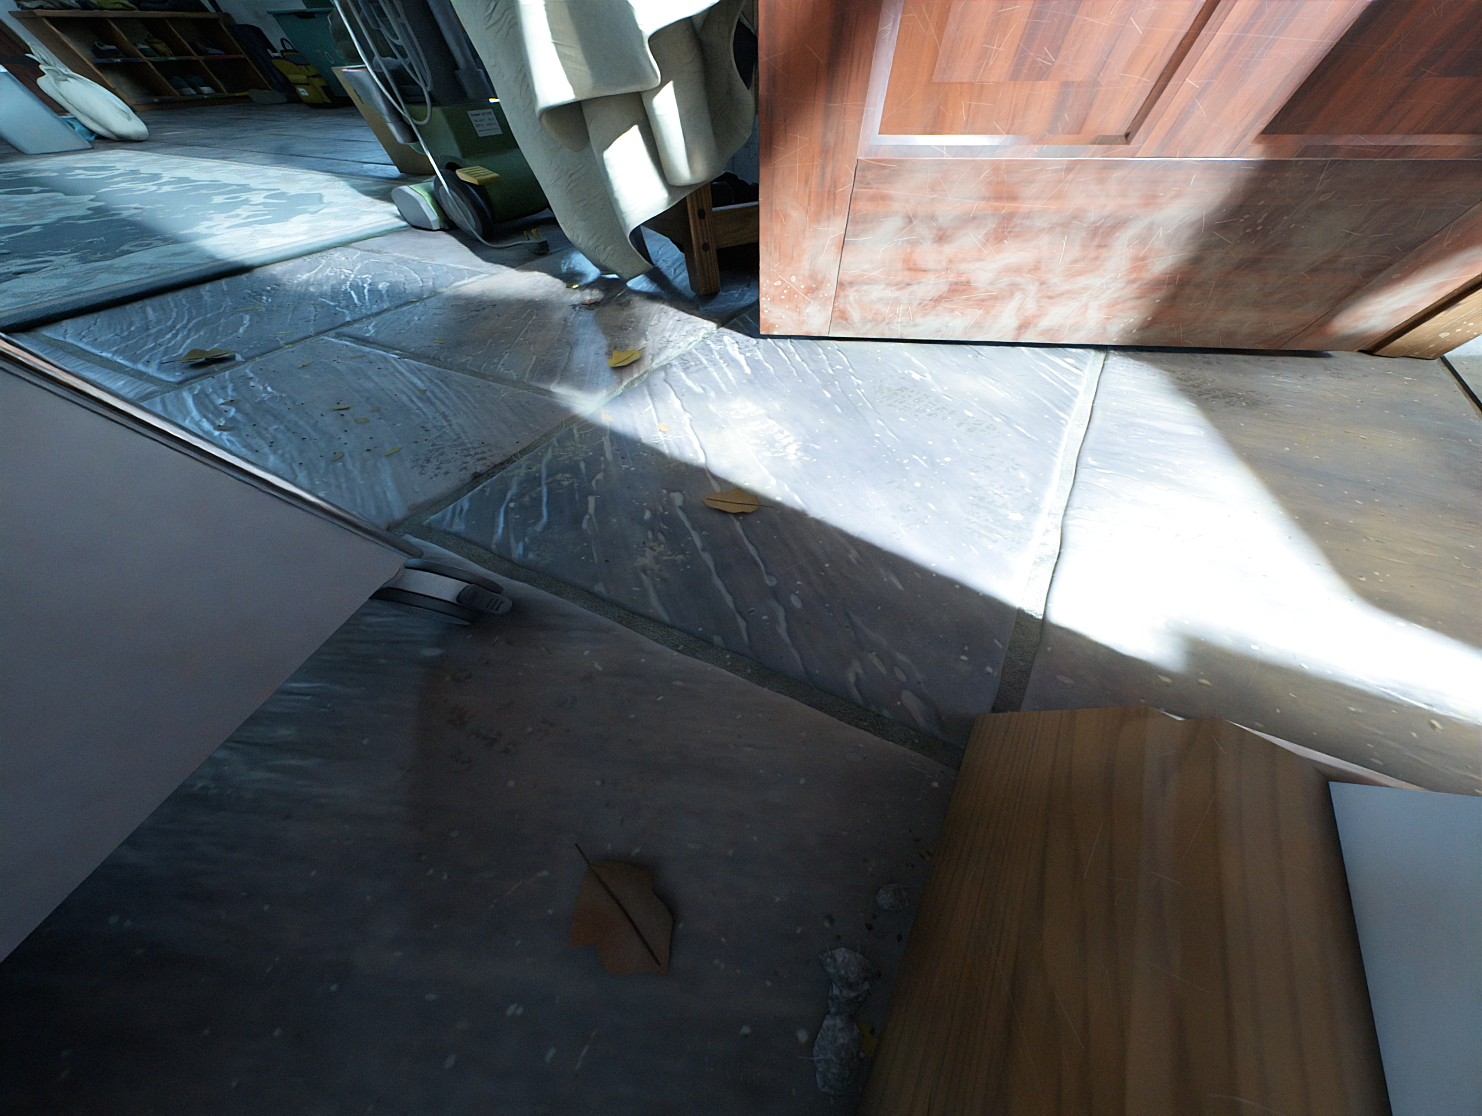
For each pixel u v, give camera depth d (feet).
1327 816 0.353
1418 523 1.271
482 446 1.559
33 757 0.485
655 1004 0.656
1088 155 1.322
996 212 1.481
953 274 1.690
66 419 0.452
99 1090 0.611
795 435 1.584
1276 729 0.901
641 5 1.111
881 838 0.788
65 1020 0.655
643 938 0.694
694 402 1.729
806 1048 0.626
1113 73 1.165
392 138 4.410
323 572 0.731
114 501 0.496
